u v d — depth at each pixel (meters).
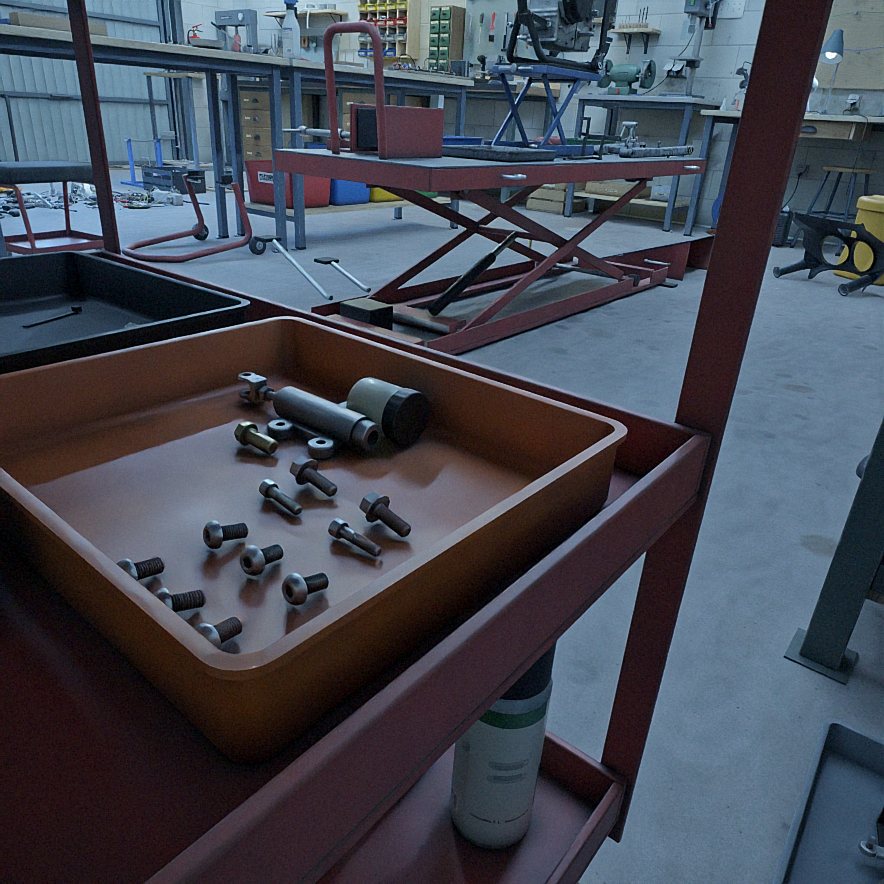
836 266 3.459
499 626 0.254
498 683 0.270
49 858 0.203
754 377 2.069
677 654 0.962
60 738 0.241
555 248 3.988
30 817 0.214
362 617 0.247
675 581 0.460
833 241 4.709
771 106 0.343
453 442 0.468
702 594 1.089
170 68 3.239
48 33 2.368
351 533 0.348
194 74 5.414
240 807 0.177
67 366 0.433
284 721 0.231
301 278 2.953
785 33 0.330
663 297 2.981
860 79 4.331
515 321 2.290
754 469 1.503
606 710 0.863
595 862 0.685
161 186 5.364
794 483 1.452
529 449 0.435
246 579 0.322
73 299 0.745
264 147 7.129
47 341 0.615
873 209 3.401
